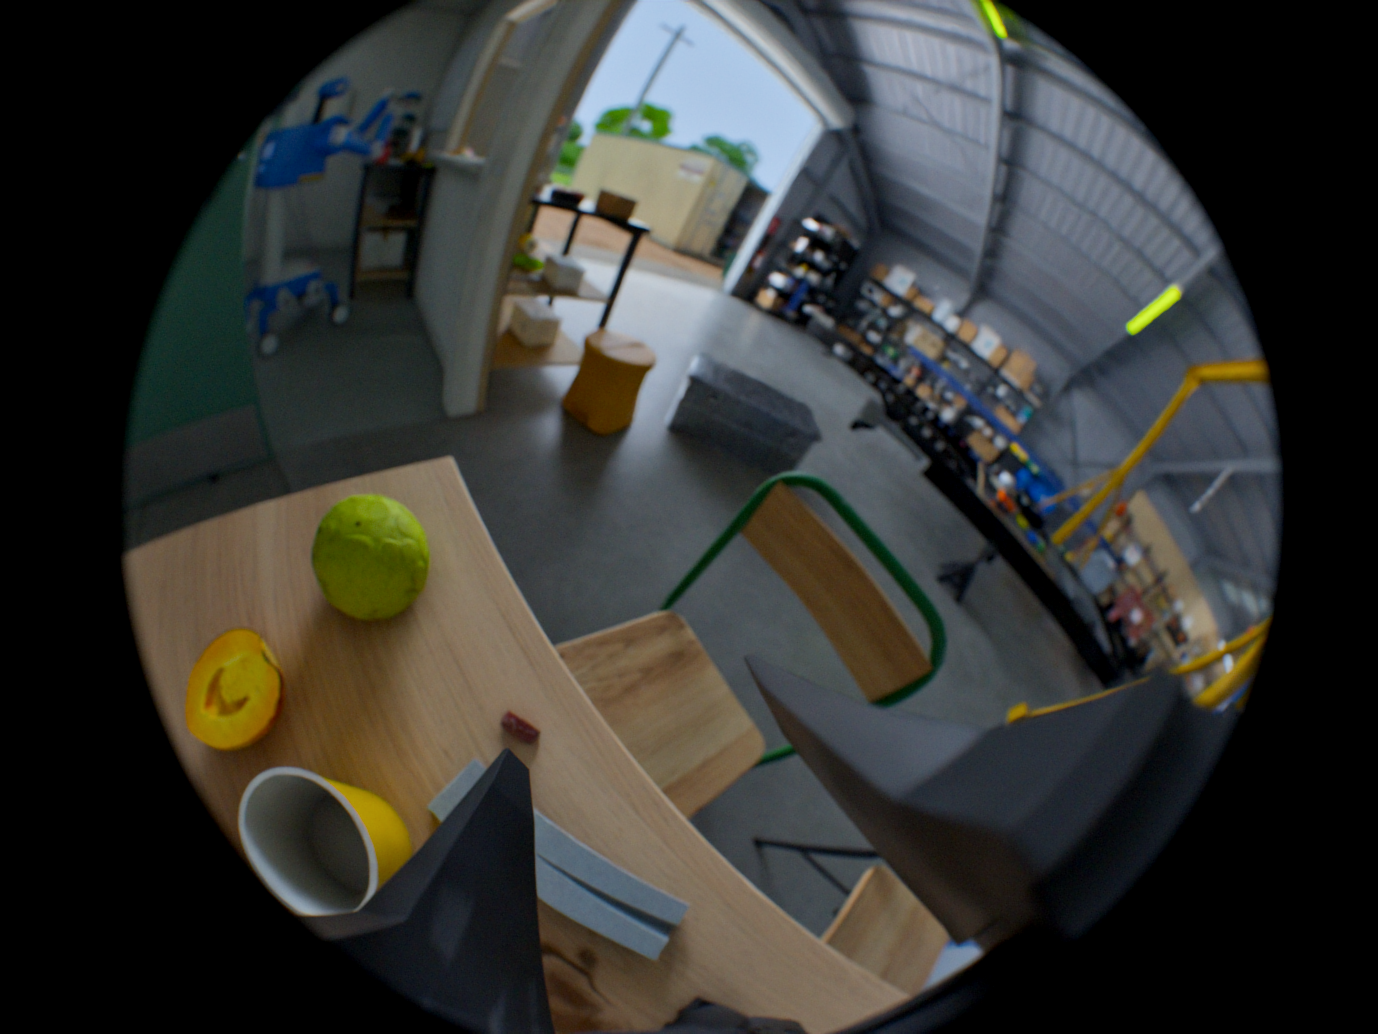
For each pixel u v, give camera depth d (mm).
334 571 185
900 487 3170
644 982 124
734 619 1355
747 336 4480
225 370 517
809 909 667
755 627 1369
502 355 1602
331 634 201
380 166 1143
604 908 152
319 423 1029
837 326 9089
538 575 1128
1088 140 1406
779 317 6972
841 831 888
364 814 98
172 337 287
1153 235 1600
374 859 81
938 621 410
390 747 177
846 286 8531
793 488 2229
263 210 647
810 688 67
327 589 187
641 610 1213
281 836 68
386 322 1629
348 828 118
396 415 1259
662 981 128
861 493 2650
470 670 248
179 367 355
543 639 296
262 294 916
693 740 550
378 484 308
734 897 196
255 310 1127
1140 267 2162
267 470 795
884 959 307
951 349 7399
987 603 2451
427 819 157
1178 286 1584
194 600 125
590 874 167
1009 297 5663
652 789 244
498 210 925
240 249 362
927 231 6099
